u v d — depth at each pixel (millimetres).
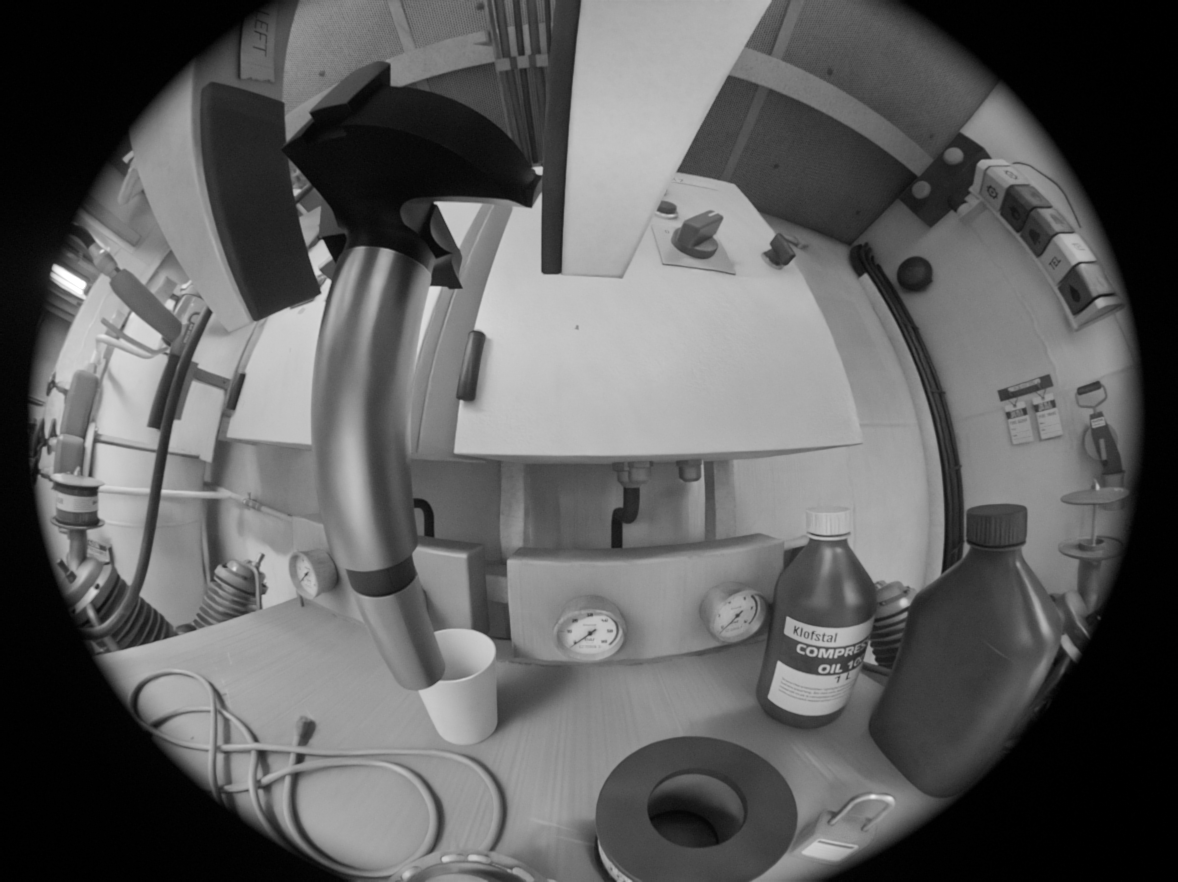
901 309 510
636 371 142
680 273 165
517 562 203
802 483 412
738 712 109
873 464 419
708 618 163
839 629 92
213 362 166
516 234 177
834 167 375
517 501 302
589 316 152
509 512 298
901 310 510
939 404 399
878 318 555
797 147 364
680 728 105
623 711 134
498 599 233
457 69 182
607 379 141
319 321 158
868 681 79
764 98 245
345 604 176
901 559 345
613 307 154
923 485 397
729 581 193
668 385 140
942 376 414
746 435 133
